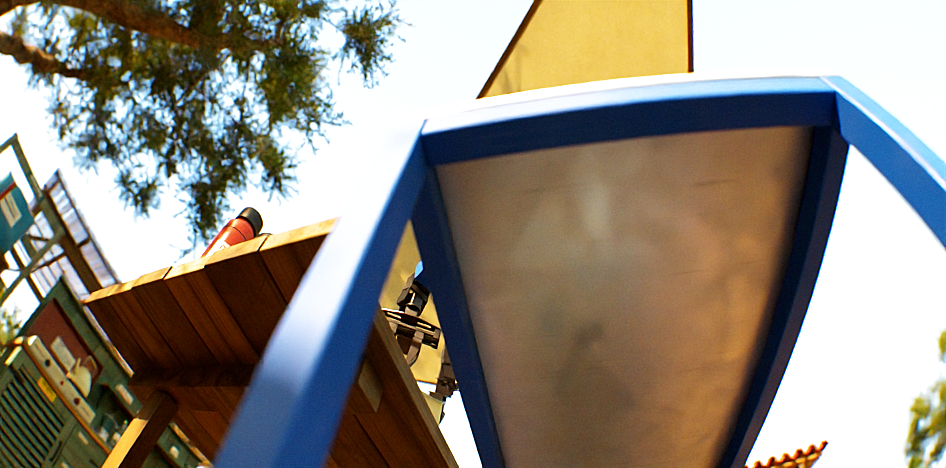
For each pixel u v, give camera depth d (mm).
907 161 191
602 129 342
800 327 417
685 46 1880
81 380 1818
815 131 324
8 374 1258
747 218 394
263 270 588
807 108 291
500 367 565
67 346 1949
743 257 419
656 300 469
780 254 408
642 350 514
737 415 564
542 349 536
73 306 2079
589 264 456
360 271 240
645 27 1886
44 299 1857
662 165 383
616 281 463
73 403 1678
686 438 606
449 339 502
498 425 639
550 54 2062
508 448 671
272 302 622
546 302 493
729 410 559
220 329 688
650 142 373
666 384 543
